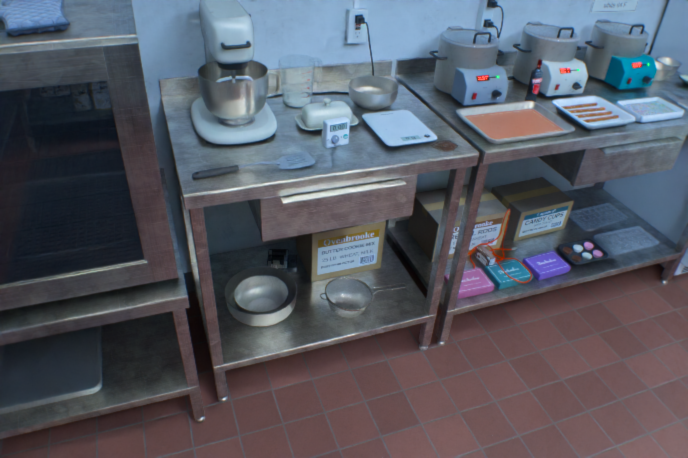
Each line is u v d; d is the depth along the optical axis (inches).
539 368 83.06
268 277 81.03
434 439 72.45
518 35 86.92
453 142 65.31
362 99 69.92
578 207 106.06
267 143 62.94
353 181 59.61
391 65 81.59
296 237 89.71
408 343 86.13
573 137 68.12
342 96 75.08
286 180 56.58
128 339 73.86
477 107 71.76
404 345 85.75
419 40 81.46
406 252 92.16
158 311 57.64
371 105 70.15
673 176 97.30
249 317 73.78
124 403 65.64
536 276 87.69
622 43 80.49
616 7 90.11
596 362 84.44
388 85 74.24
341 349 84.52
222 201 55.34
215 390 77.23
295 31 74.24
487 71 73.09
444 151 63.32
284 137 64.35
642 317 93.03
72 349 70.90
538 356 85.01
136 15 66.16
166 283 59.18
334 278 80.87
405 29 79.65
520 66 80.53
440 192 93.24
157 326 76.06
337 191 58.92
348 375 80.52
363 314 79.88
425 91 77.98
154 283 59.09
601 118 71.98
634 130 70.86
